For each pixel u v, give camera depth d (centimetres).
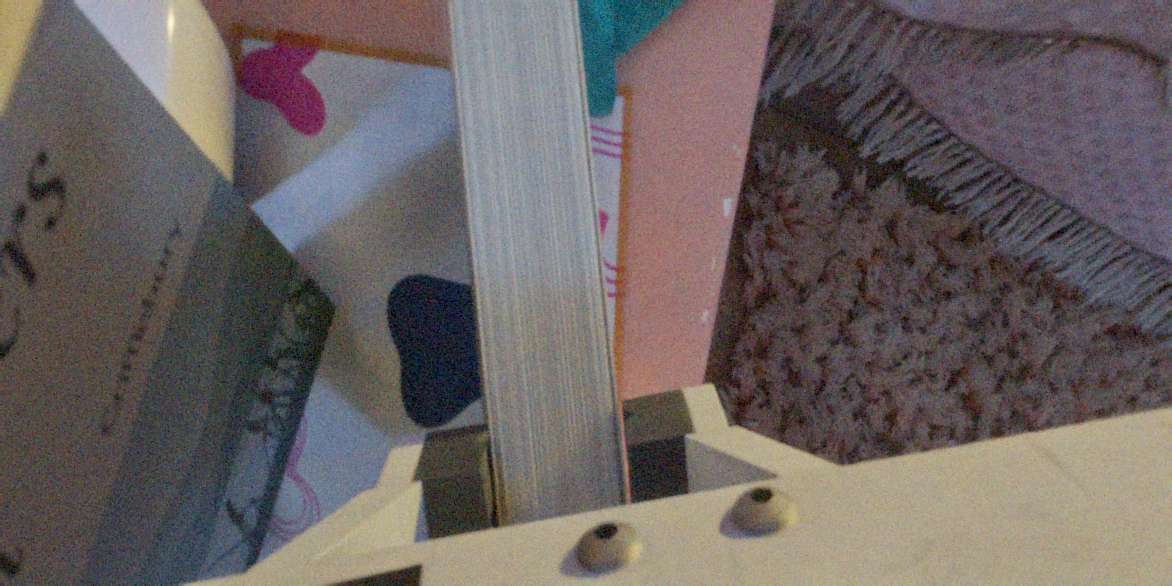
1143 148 79.6
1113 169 83.6
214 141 31.4
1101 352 115.6
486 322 13.3
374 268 37.1
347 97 37.5
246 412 28.1
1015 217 94.4
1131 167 82.8
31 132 13.2
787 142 109.7
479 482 12.2
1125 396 113.9
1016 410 111.6
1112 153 81.1
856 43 80.0
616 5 39.6
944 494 8.4
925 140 88.6
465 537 8.8
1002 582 7.3
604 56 38.9
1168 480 8.3
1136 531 7.7
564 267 13.6
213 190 20.6
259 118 36.6
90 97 14.5
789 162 107.0
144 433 20.5
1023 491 8.3
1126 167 82.9
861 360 107.4
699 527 8.4
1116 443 8.9
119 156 15.9
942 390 110.7
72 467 17.4
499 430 13.2
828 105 101.3
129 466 20.2
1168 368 115.7
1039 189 90.7
